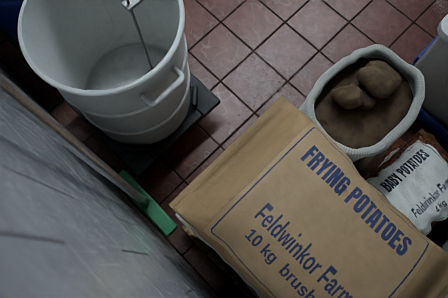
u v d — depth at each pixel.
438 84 1.276
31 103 0.484
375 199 0.825
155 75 0.967
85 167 1.053
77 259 0.339
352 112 1.074
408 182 1.166
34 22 1.035
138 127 1.208
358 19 1.708
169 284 0.659
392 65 1.116
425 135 1.286
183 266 1.151
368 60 1.118
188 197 0.900
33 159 0.533
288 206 0.807
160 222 1.210
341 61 1.067
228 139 1.560
